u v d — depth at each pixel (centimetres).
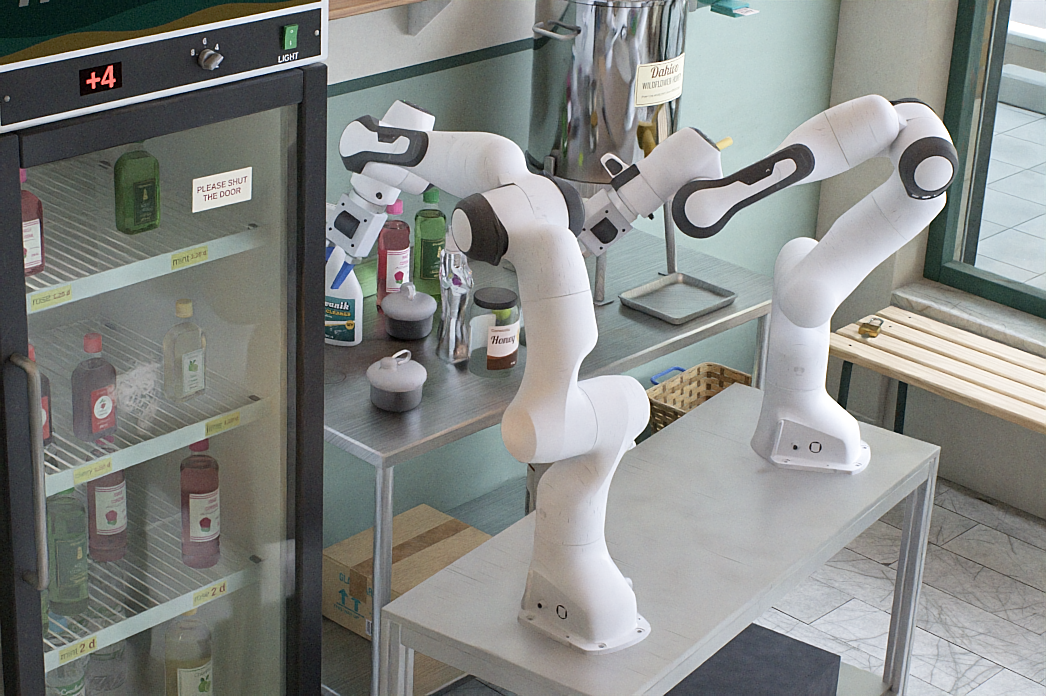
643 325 426.1
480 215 329.9
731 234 522.9
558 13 418.5
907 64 517.5
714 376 521.2
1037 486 526.7
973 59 522.3
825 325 395.1
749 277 452.7
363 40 412.0
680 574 358.0
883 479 394.0
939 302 531.7
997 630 477.9
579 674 328.1
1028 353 518.5
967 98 526.0
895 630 422.1
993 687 456.0
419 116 371.7
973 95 527.6
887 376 549.7
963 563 505.6
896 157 373.0
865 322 522.8
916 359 503.7
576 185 428.3
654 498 382.8
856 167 536.1
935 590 493.1
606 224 378.6
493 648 333.8
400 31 418.6
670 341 419.9
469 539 429.3
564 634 336.9
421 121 371.4
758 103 514.1
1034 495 528.1
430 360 405.5
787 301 380.8
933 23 513.3
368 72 415.7
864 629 475.6
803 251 390.2
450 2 409.4
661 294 440.8
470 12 431.4
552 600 338.3
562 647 335.0
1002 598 491.2
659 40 419.0
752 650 417.0
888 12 517.4
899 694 426.4
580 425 327.1
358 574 415.1
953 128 528.5
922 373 496.1
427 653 340.8
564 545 336.1
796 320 381.7
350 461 446.8
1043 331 517.6
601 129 423.2
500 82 444.4
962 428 538.0
